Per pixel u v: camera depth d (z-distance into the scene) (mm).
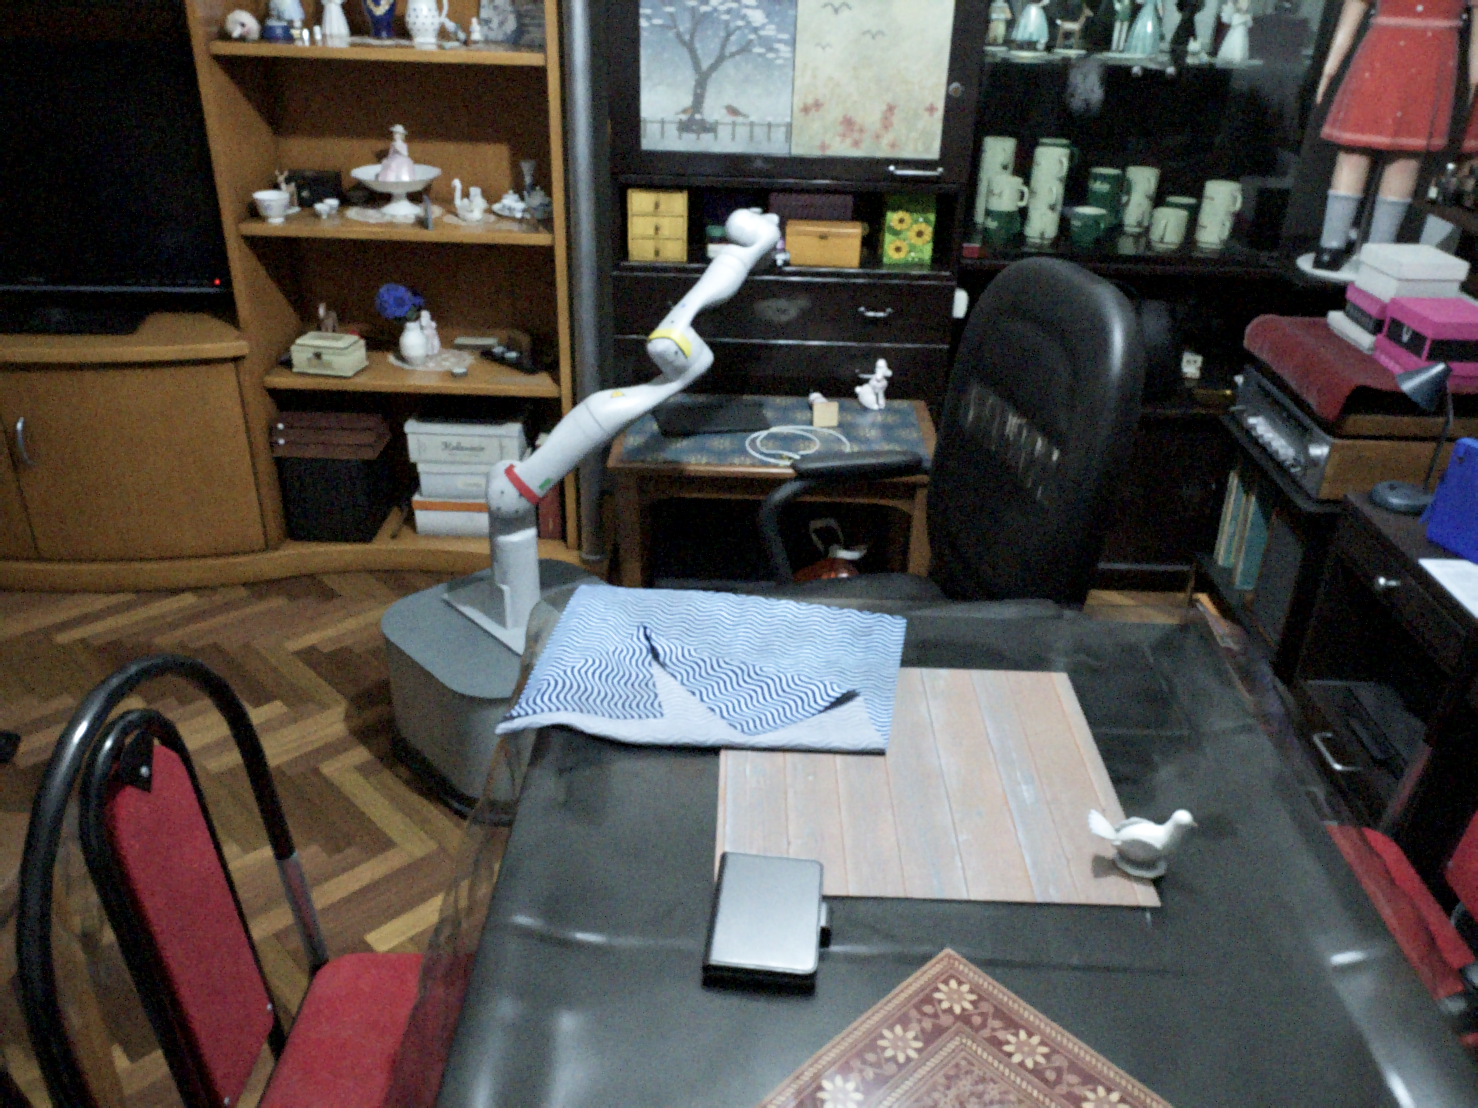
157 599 3107
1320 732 2193
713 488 2599
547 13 2645
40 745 2564
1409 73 2613
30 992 944
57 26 2983
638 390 2277
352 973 1414
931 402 3027
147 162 2856
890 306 2916
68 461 2988
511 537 2352
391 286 3073
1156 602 3240
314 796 2441
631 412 2260
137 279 2976
